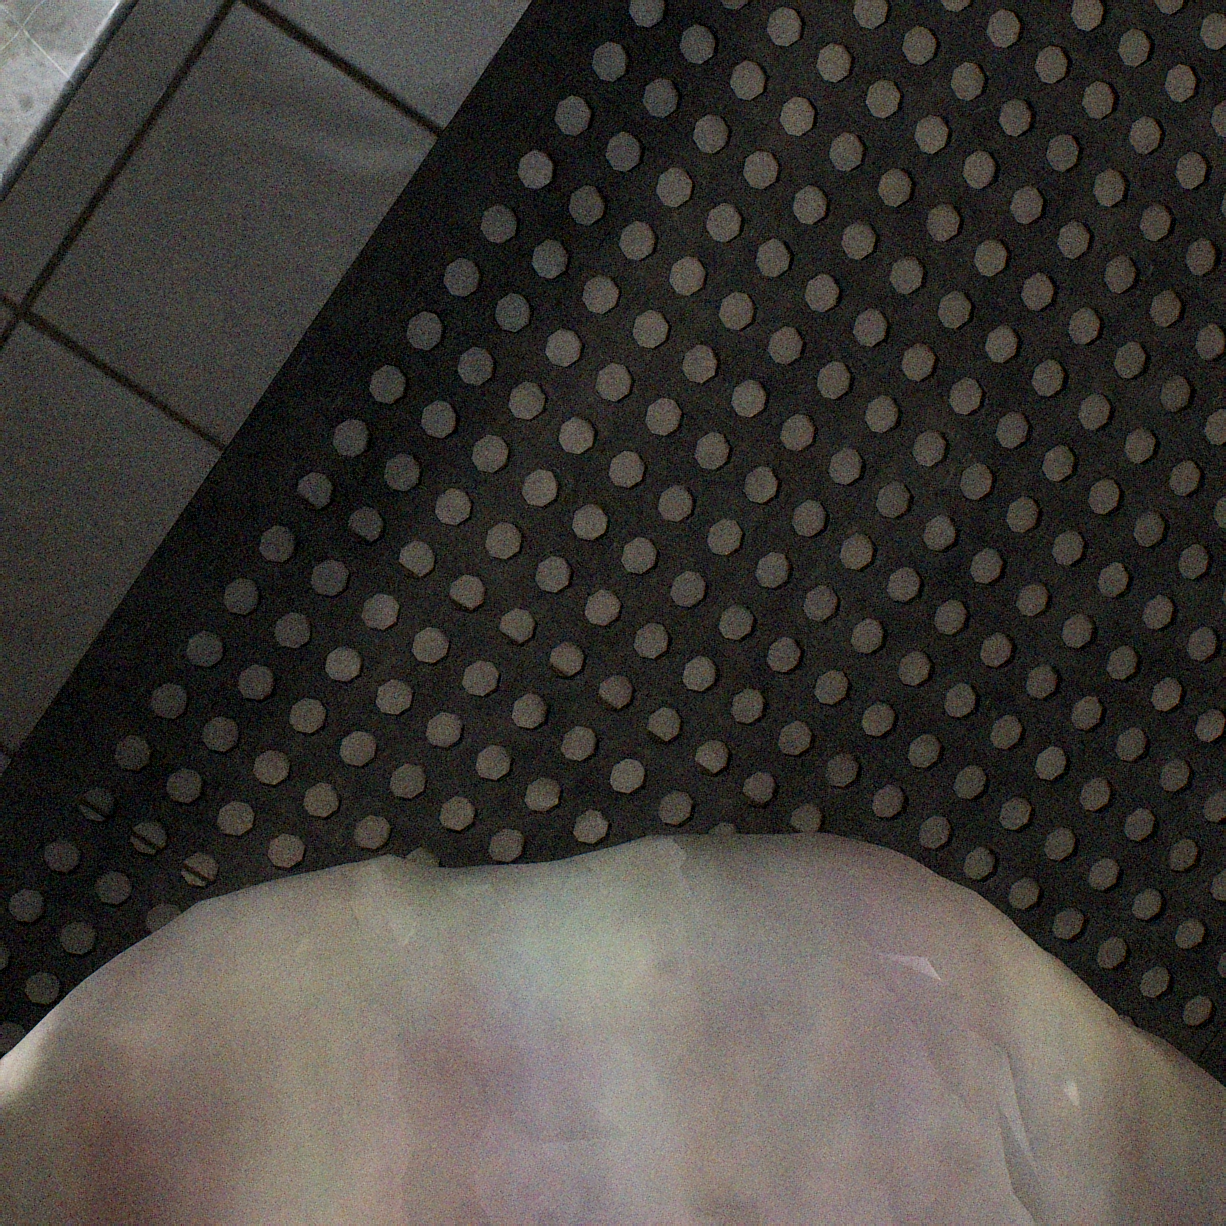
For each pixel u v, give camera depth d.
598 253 1.288
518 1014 0.074
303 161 1.281
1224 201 1.311
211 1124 0.072
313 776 1.315
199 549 1.298
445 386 1.293
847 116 1.286
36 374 1.287
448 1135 0.070
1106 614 1.330
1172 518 1.324
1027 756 1.338
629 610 1.313
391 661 1.310
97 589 1.303
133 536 1.301
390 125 1.281
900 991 0.073
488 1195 0.069
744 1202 0.068
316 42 1.274
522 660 1.314
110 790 1.318
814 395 1.304
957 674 1.329
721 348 1.298
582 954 0.076
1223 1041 1.366
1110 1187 0.071
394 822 1.321
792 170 1.288
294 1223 0.069
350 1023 0.074
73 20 0.373
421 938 0.077
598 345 1.294
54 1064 0.079
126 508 1.299
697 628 1.317
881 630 1.331
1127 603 1.329
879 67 1.284
